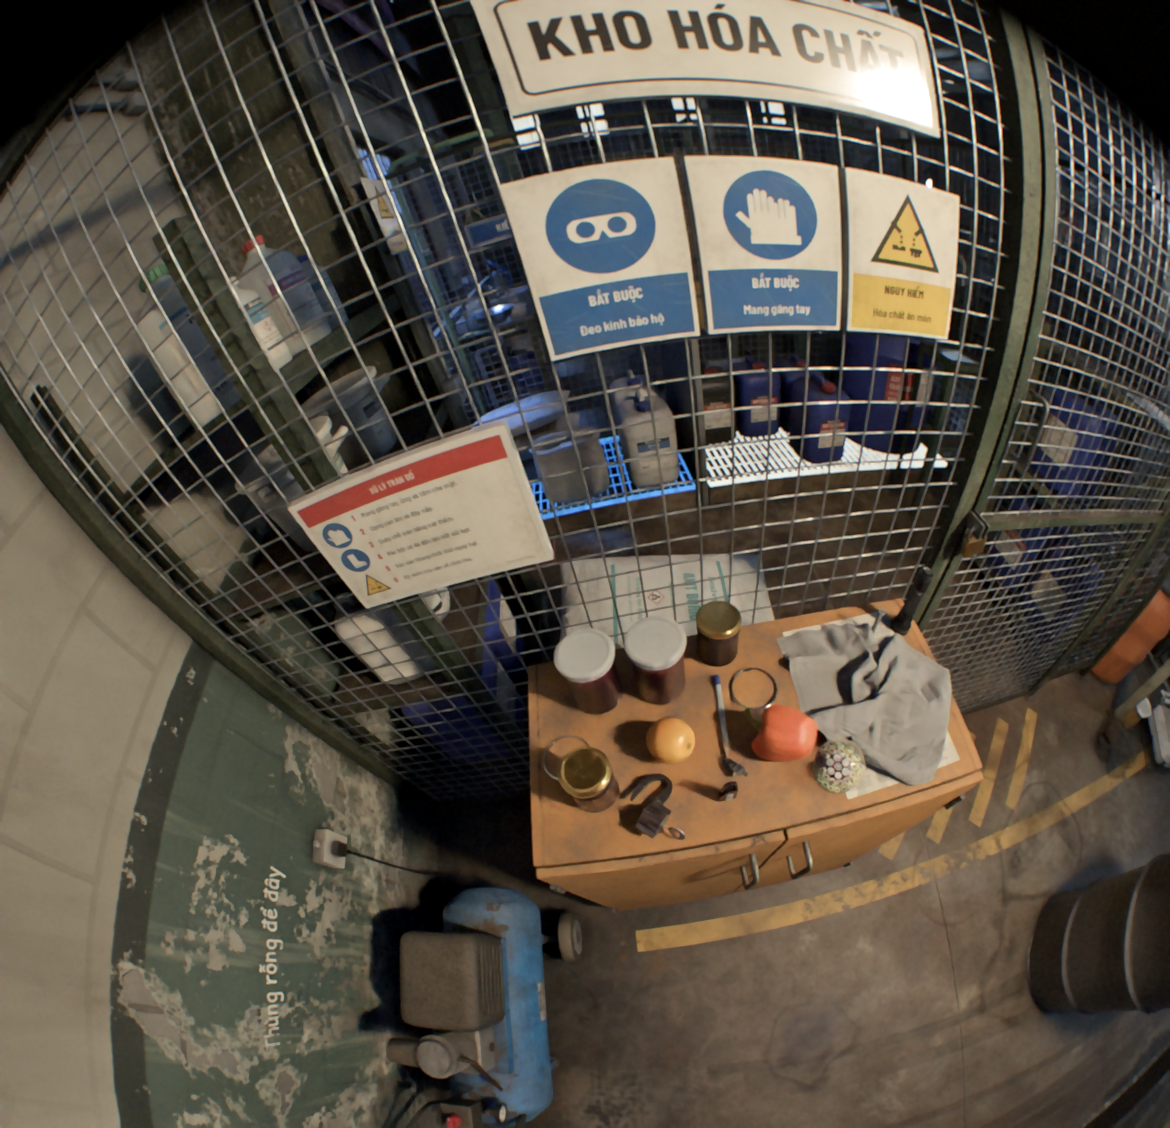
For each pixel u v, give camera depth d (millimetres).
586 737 689
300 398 973
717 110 878
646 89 150
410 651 967
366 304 882
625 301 346
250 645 794
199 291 259
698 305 1881
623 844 589
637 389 2056
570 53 114
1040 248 171
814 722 557
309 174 499
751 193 238
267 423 437
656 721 679
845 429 1872
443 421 1046
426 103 2361
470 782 1515
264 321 484
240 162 376
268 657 783
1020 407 393
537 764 682
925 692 588
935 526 626
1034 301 239
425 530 570
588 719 705
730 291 333
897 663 606
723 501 2230
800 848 637
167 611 608
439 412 1023
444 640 881
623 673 737
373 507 526
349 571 610
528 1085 816
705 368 2027
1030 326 272
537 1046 902
